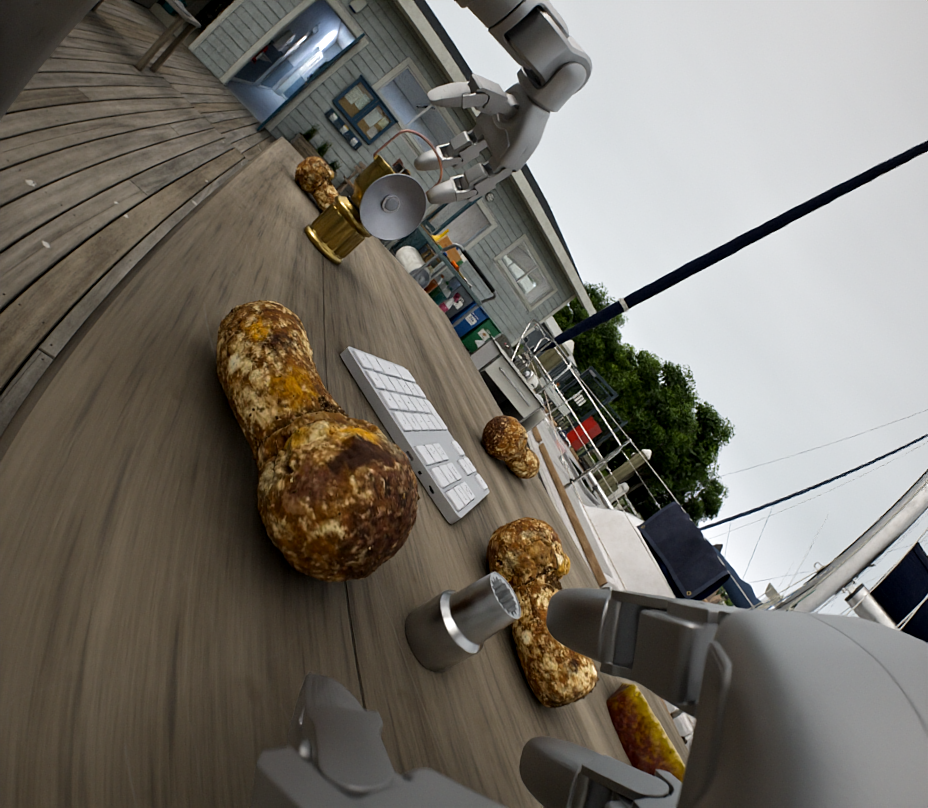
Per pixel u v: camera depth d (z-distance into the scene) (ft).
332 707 0.207
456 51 26.590
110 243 4.037
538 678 0.653
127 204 4.727
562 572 0.819
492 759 0.469
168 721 0.216
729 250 15.343
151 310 0.467
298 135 18.247
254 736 0.263
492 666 0.638
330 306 1.124
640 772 0.322
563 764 0.353
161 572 0.292
